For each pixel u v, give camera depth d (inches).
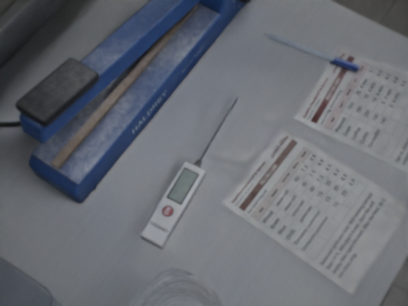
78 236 29.57
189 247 29.19
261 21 34.82
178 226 29.66
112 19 35.15
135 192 30.48
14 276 28.52
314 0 35.35
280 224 29.56
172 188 29.75
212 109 32.42
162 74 30.87
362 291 28.10
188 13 32.18
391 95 32.49
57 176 28.82
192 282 28.46
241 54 33.89
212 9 32.50
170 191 29.69
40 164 29.08
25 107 24.44
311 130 31.73
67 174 28.61
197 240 29.33
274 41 34.20
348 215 29.67
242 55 33.86
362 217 29.61
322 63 33.49
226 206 30.03
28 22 33.68
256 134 31.71
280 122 31.98
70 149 28.91
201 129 31.92
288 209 29.88
